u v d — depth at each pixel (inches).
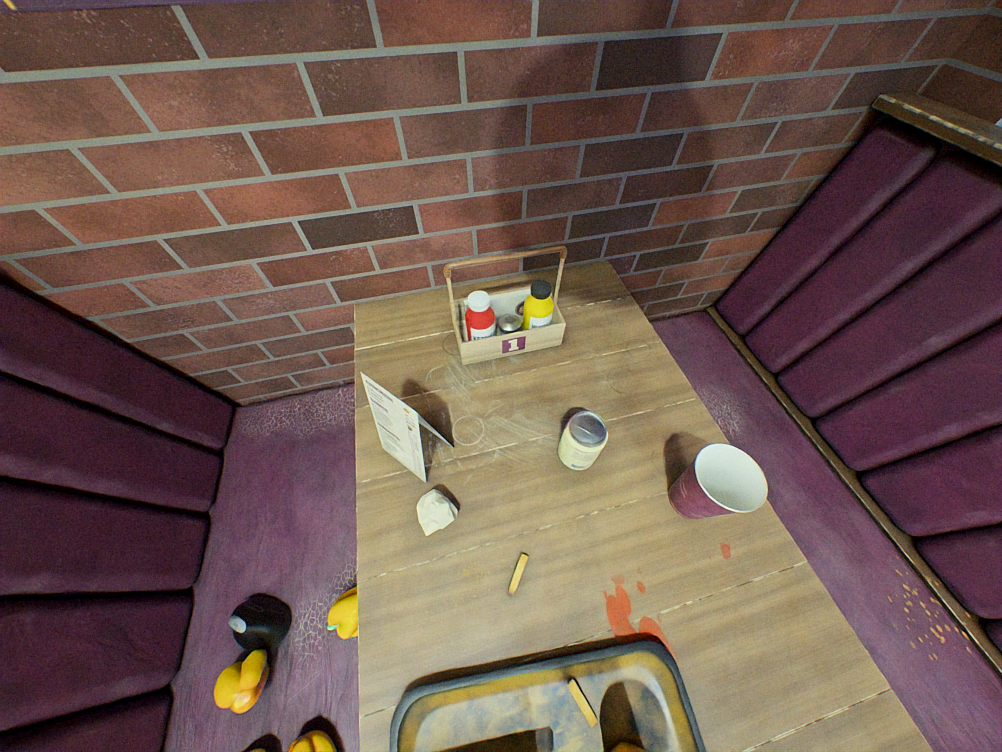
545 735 16.24
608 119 25.13
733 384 40.84
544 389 27.16
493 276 34.41
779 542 21.06
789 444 36.60
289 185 23.28
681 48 22.70
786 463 35.42
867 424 32.99
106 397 26.46
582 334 30.40
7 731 18.12
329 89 19.85
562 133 25.09
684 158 29.27
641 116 25.56
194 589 28.97
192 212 23.10
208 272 26.68
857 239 32.20
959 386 27.21
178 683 25.63
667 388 27.28
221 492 33.47
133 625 23.88
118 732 21.58
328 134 21.56
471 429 25.19
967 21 26.07
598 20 20.45
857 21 24.11
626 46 21.84
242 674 23.90
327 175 23.38
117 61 16.99
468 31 19.38
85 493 24.08
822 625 18.75
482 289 33.58
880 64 27.03
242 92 19.02
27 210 20.77
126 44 16.63
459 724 16.44
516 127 23.99
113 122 18.67
